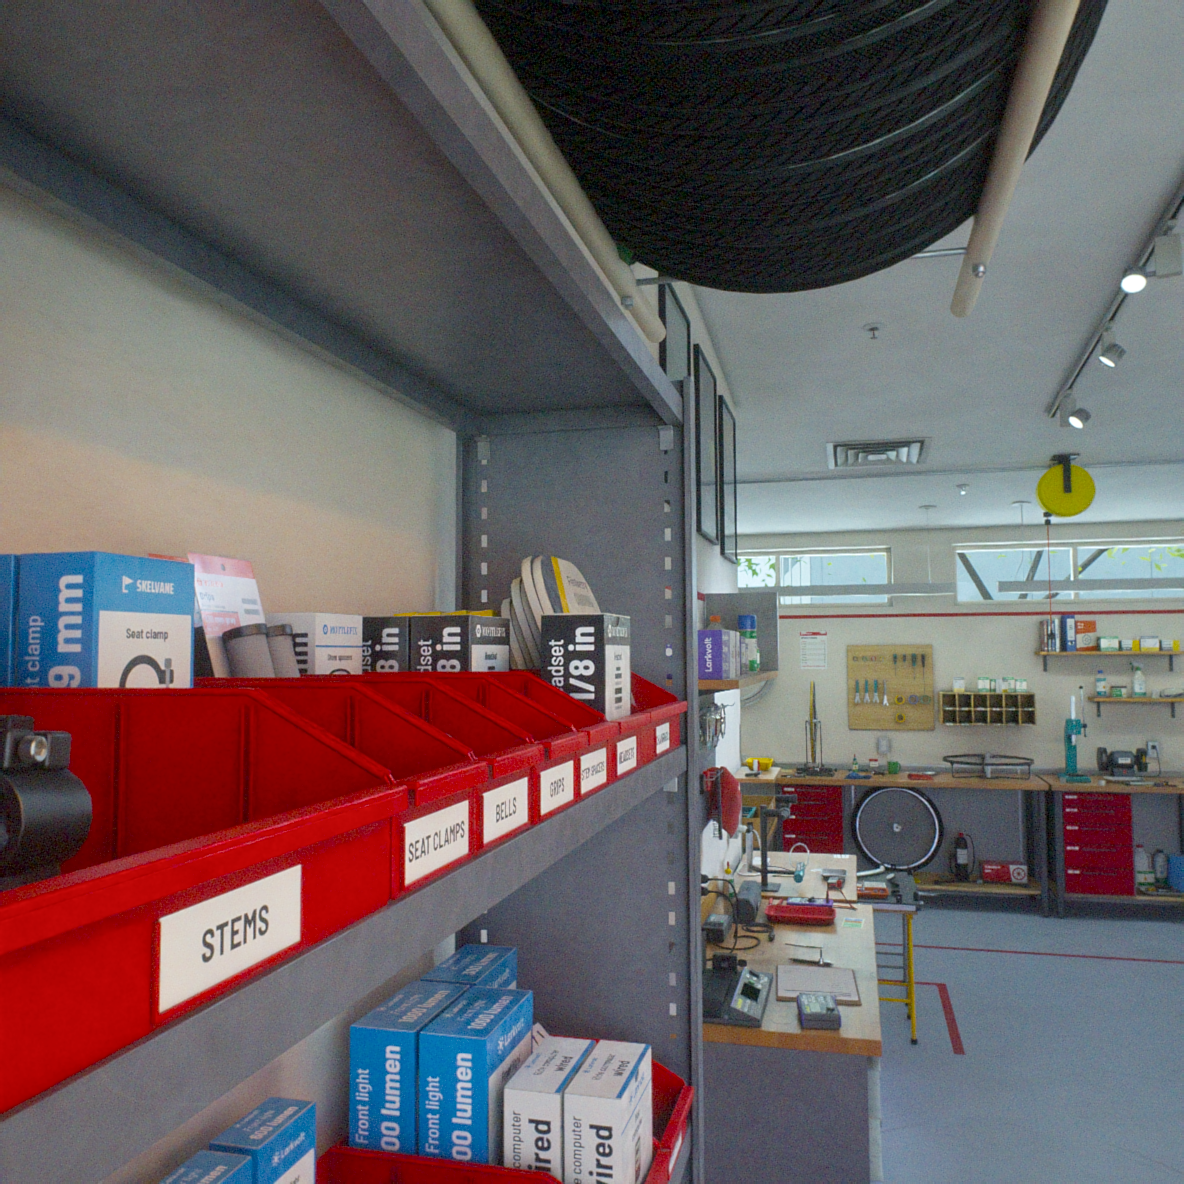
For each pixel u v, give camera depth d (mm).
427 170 696
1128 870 6999
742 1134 2584
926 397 4964
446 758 591
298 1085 1038
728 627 3879
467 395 1303
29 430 716
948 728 7918
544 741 709
